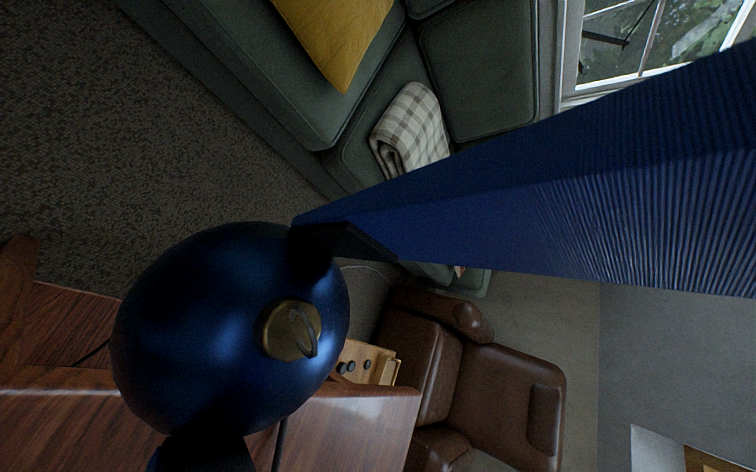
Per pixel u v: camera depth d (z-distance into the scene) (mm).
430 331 1322
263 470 159
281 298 54
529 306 1910
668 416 1174
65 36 537
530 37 823
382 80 797
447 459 1090
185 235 737
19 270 290
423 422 1209
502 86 947
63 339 346
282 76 520
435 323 1341
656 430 1199
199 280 53
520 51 845
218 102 780
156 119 666
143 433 109
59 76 535
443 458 1079
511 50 843
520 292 1990
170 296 51
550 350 1714
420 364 1256
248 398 52
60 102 538
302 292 60
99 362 375
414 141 739
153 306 51
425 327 1346
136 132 637
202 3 407
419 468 1065
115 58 598
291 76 534
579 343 1661
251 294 54
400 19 851
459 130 1158
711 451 1013
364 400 243
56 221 546
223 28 435
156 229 683
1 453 81
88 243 585
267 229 69
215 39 449
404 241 50
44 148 526
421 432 1238
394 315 1470
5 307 195
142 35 632
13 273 273
